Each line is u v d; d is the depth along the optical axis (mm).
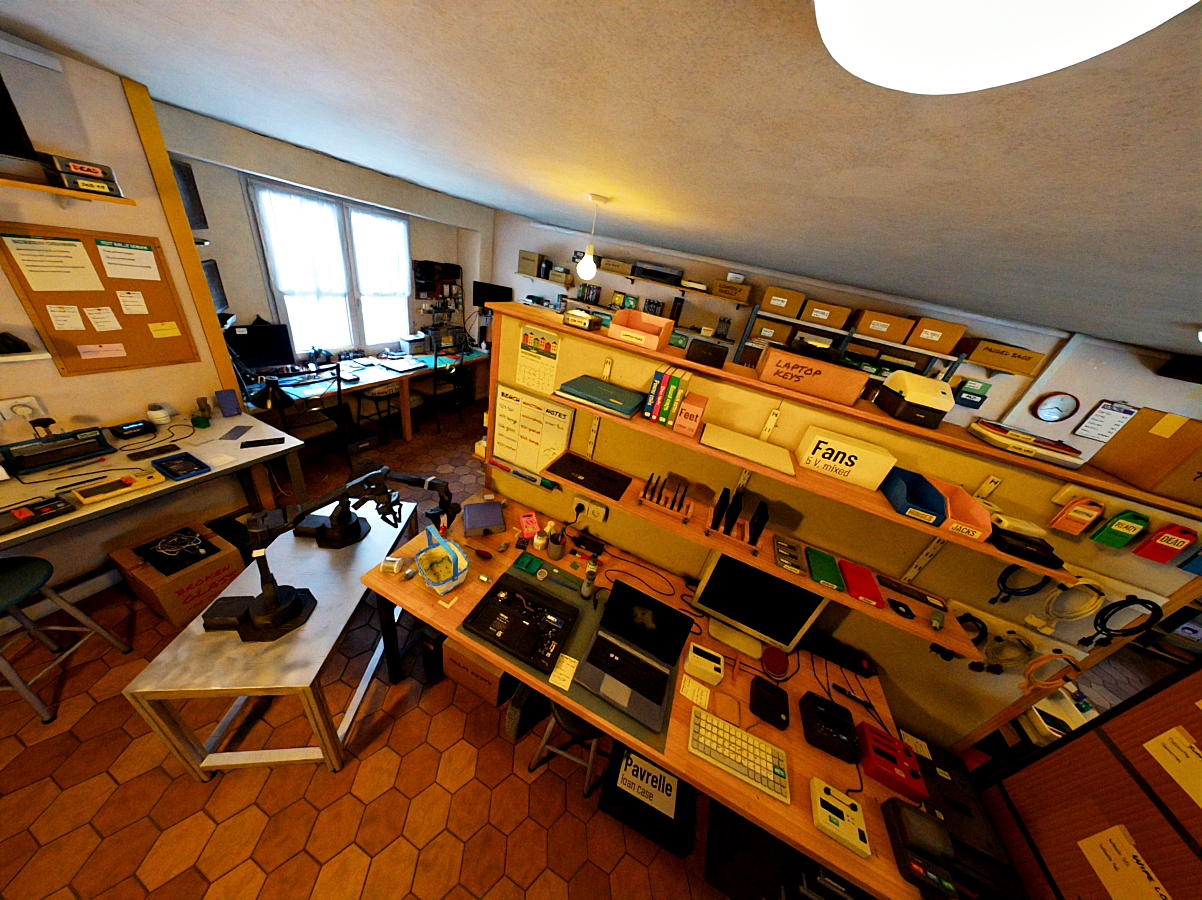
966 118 488
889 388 1113
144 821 1154
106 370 1516
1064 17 237
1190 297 1068
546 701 1705
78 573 1649
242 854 1137
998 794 1247
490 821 1315
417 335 3772
